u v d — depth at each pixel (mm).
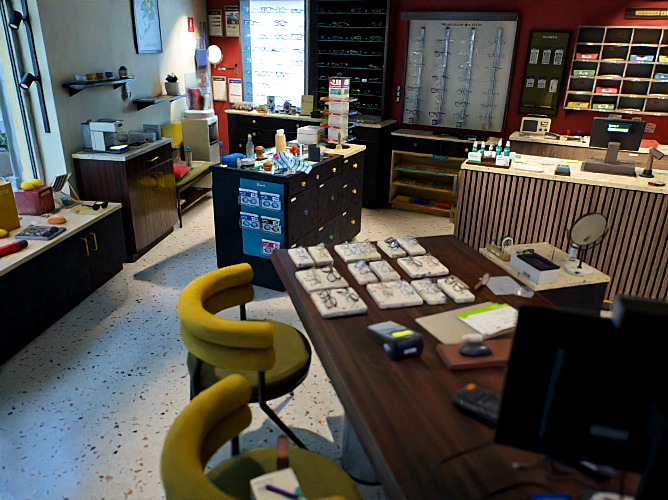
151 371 2894
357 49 5590
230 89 6490
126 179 3955
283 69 6057
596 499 1186
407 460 1321
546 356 1093
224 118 6698
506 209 3725
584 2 4584
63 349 3074
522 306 1064
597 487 1255
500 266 2545
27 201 3568
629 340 1029
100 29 4177
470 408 1474
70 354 3028
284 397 2713
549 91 4894
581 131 4933
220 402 1533
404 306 2084
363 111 5794
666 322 953
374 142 5418
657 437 1003
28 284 3009
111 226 3830
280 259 2494
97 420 2519
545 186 3538
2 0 3430
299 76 5976
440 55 5251
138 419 2532
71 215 3631
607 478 1282
